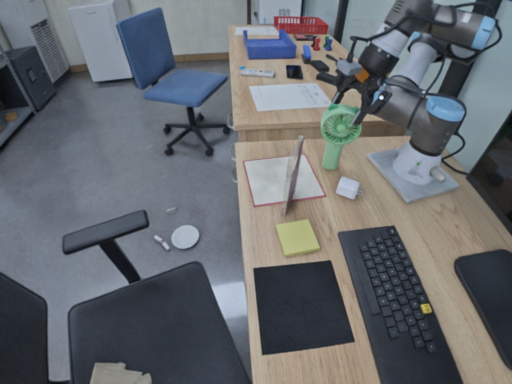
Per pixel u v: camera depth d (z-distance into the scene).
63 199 1.590
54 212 1.513
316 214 0.606
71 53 2.961
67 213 1.511
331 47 1.444
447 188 0.651
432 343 0.386
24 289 0.540
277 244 0.549
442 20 0.450
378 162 0.719
